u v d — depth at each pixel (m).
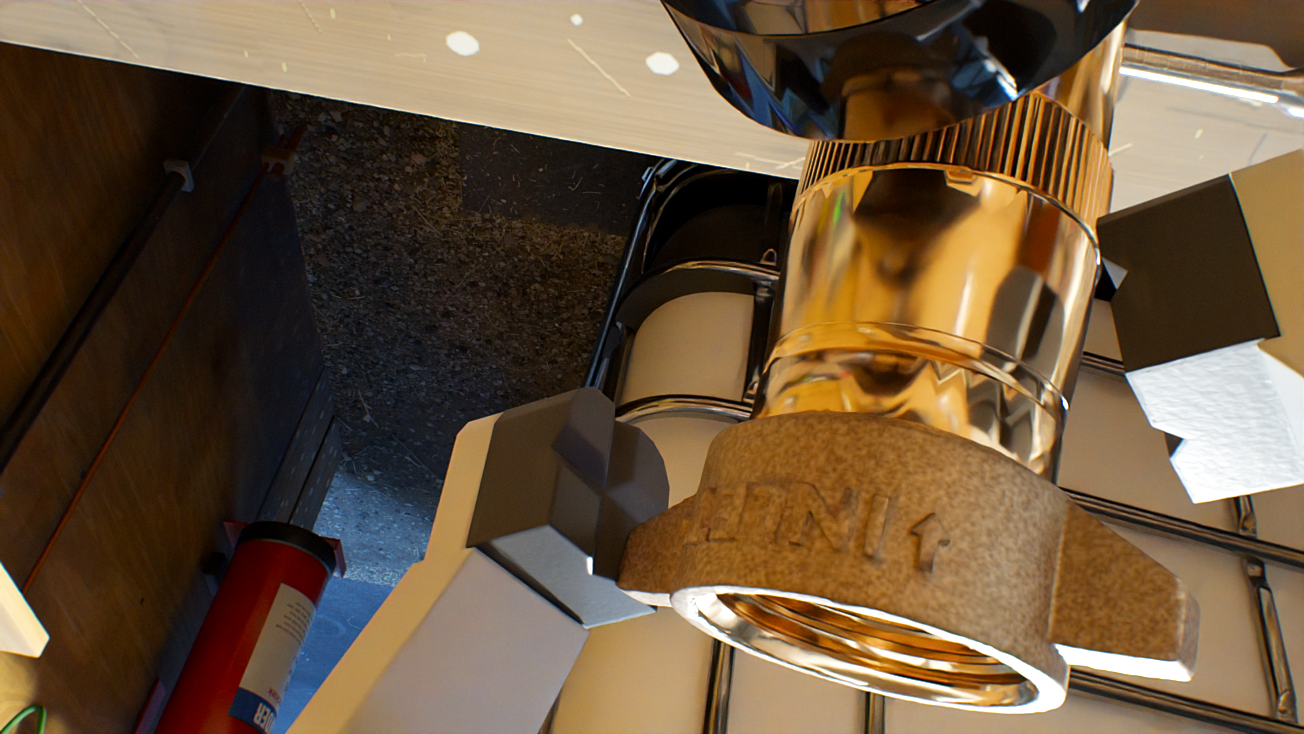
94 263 1.269
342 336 2.084
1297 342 0.072
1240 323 0.075
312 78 0.494
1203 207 0.082
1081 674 1.099
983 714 1.090
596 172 1.700
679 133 0.486
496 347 2.046
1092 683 1.097
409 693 0.101
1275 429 0.080
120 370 1.371
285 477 2.035
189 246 1.496
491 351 2.057
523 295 1.933
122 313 1.351
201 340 1.584
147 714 1.611
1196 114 0.443
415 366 2.116
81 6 0.484
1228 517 1.315
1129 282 0.082
